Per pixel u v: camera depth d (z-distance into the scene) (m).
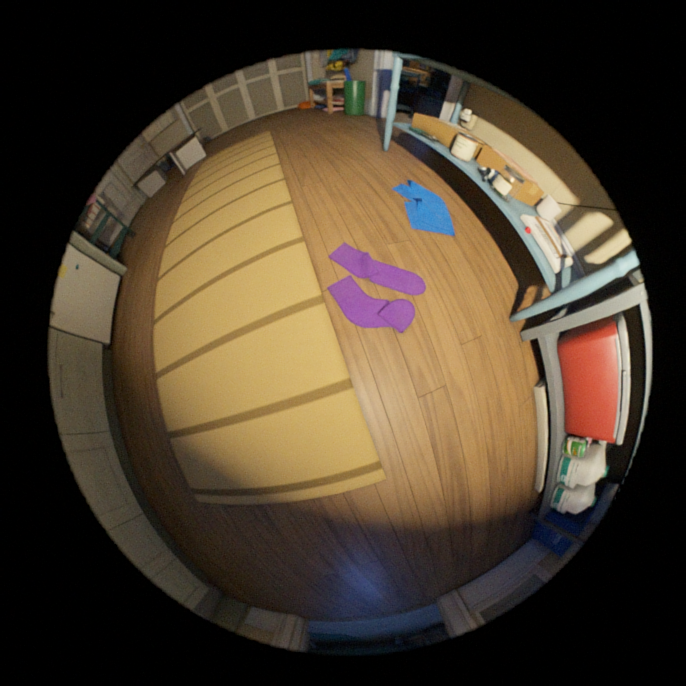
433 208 0.493
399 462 0.397
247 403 0.410
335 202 0.499
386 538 0.360
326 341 0.426
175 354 0.423
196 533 0.327
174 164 0.786
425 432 0.407
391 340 0.436
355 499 0.382
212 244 0.477
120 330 0.444
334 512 0.376
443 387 0.421
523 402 0.412
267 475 0.384
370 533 0.364
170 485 0.360
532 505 0.341
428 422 0.410
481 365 0.428
